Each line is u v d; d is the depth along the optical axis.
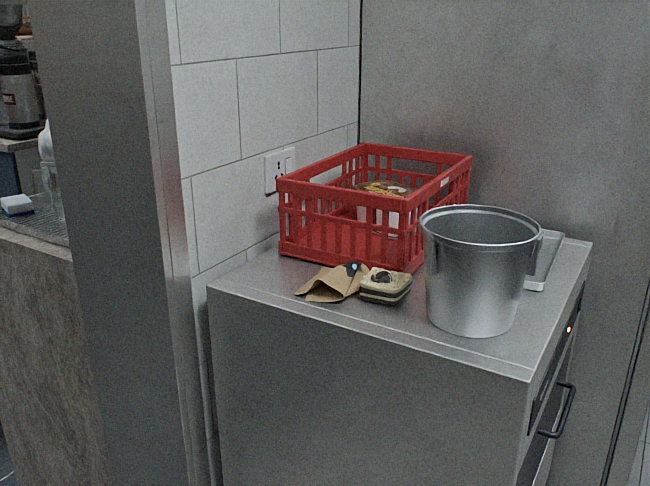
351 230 1.125
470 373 0.860
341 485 1.088
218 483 1.352
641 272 1.327
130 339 1.176
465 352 0.886
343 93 1.503
